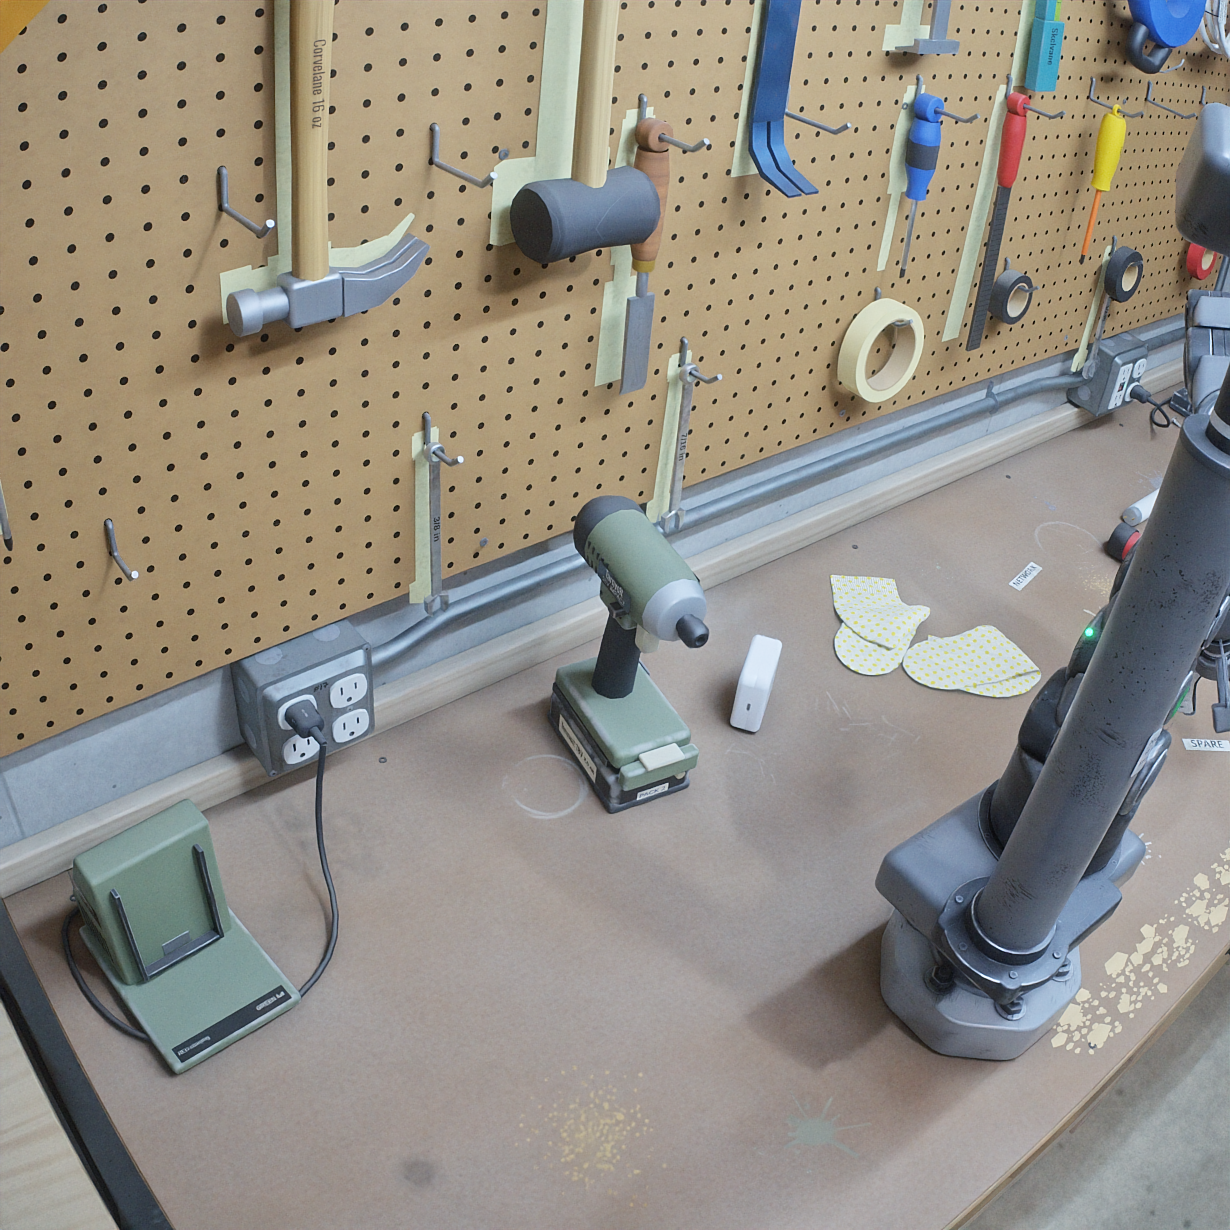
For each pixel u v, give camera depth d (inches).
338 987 35.79
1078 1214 66.13
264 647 37.75
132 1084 32.25
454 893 38.90
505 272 35.13
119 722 36.81
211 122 26.54
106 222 26.37
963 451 59.22
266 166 28.27
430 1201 30.86
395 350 34.35
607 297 38.21
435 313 34.45
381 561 38.84
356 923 37.62
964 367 54.07
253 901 37.77
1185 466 20.59
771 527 52.68
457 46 29.41
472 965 36.92
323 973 36.09
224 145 27.16
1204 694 49.51
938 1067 35.31
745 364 44.37
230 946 35.61
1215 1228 64.31
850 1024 36.37
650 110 34.62
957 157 44.86
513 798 42.13
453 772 42.75
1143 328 66.40
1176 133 54.66
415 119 30.09
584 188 32.31
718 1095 34.22
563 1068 34.51
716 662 48.22
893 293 47.45
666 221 37.80
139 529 32.24
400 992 35.91
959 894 30.74
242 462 33.24
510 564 44.26
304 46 25.49
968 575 54.08
